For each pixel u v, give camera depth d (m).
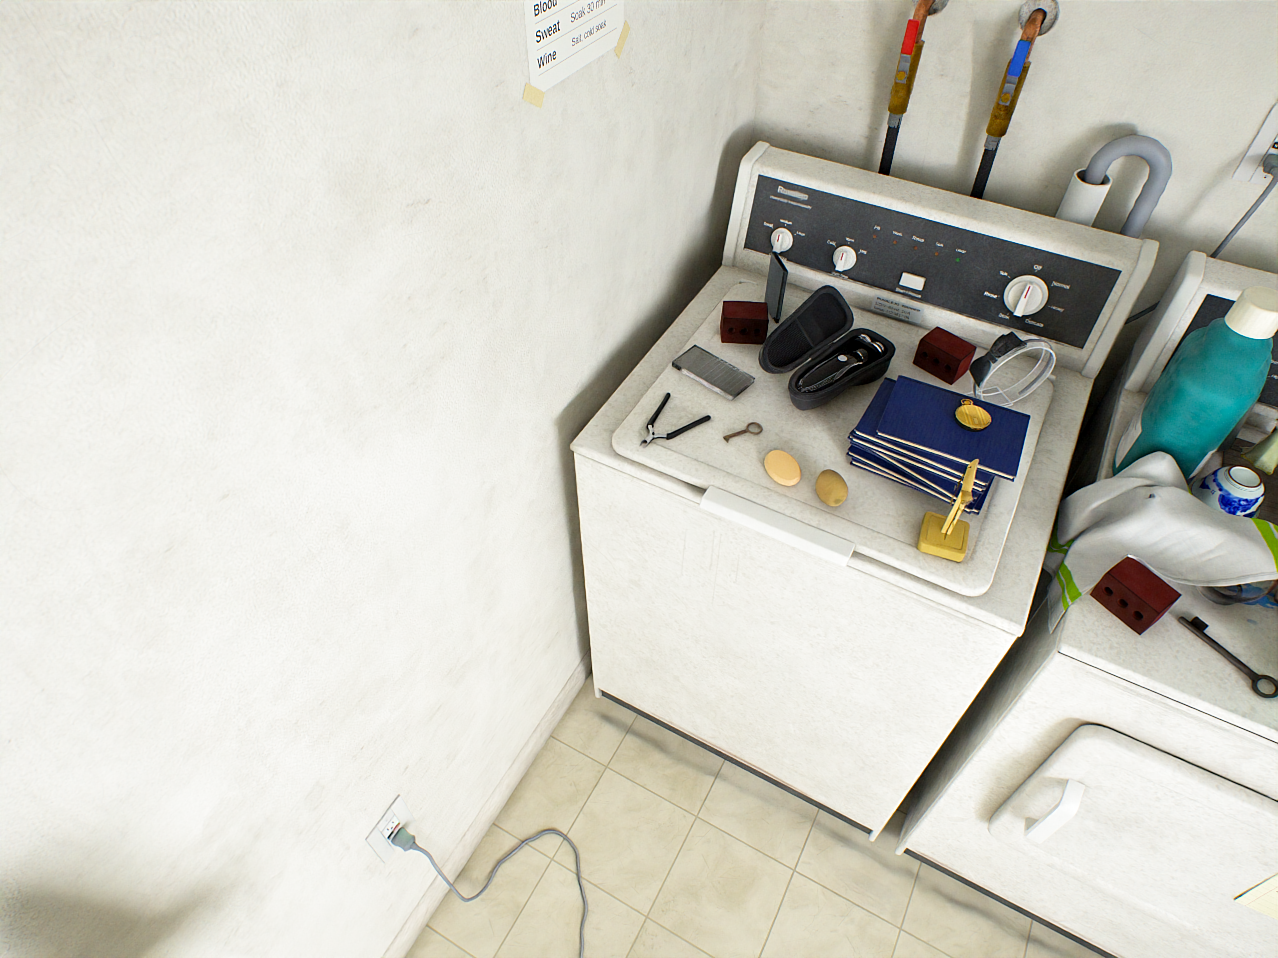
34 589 0.619
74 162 0.531
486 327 1.032
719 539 1.224
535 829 1.745
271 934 1.126
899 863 1.701
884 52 1.393
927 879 1.681
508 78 0.887
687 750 1.860
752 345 1.365
